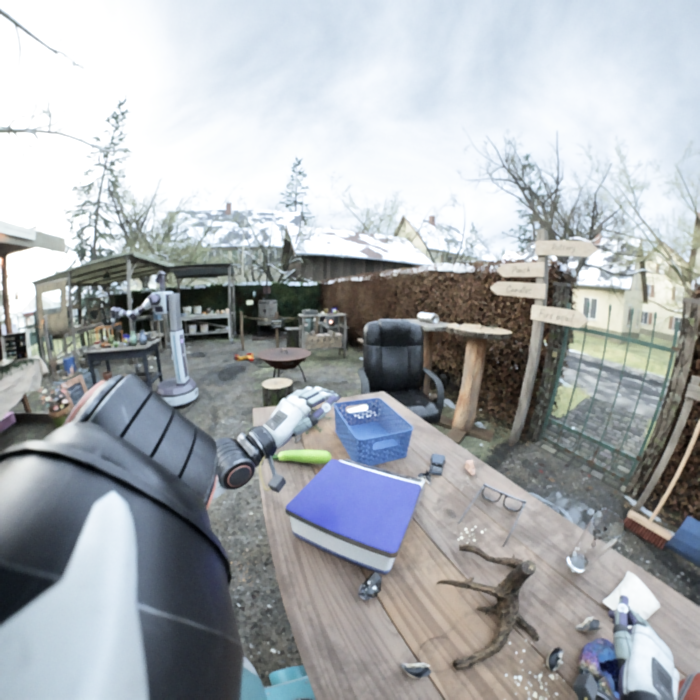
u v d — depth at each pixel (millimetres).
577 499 1088
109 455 64
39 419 1406
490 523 462
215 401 2781
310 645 211
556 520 405
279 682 304
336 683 145
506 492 557
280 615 649
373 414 997
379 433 915
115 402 97
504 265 1949
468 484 617
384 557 345
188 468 117
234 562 894
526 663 119
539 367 2063
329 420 1024
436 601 290
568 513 1006
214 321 7180
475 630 209
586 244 1182
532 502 494
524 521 439
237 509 1269
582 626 130
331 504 450
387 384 1995
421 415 1566
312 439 877
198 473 121
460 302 2857
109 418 89
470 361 2055
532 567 222
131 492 55
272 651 466
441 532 463
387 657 189
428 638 215
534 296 1657
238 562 900
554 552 317
